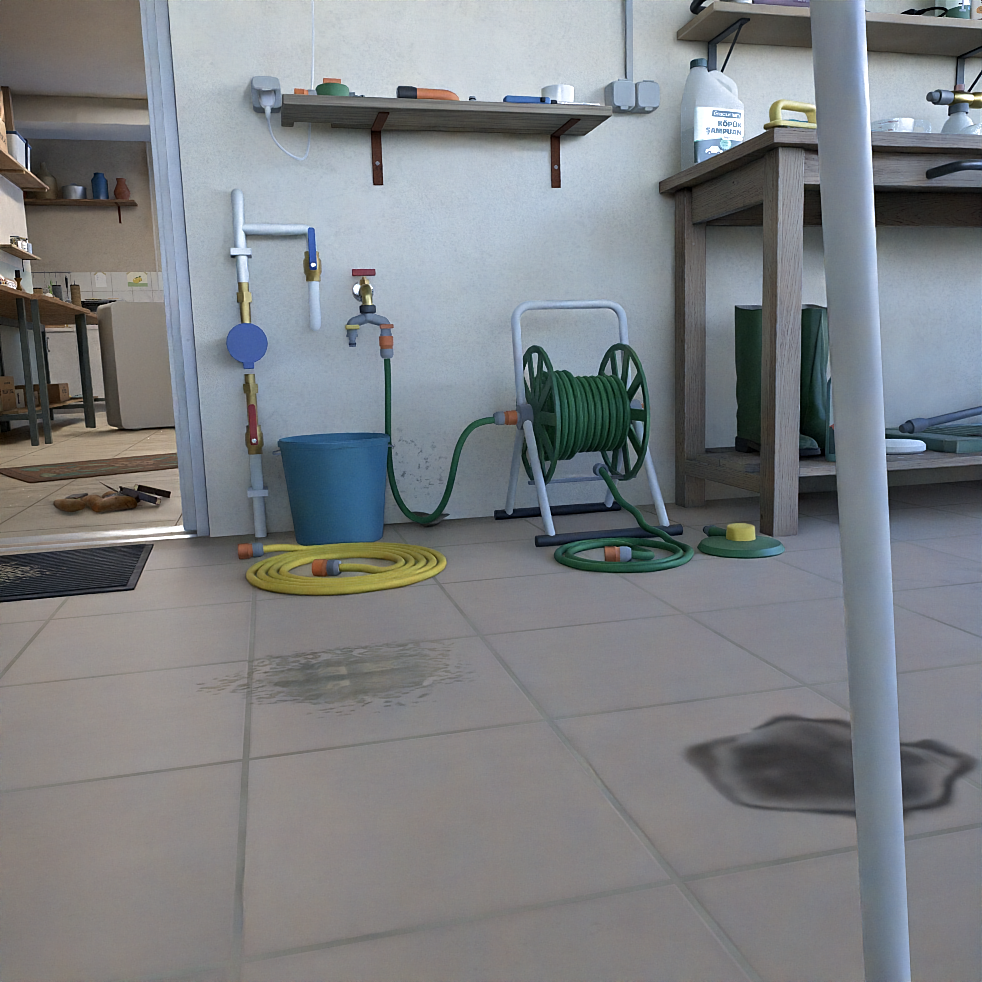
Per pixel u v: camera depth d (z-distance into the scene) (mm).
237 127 2067
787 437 1933
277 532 2208
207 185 2067
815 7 242
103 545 2113
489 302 2265
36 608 1563
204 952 626
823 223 256
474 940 630
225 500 2171
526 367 2311
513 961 607
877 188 2361
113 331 6041
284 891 696
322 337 2176
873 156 1913
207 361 2119
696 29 2216
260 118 2076
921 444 2135
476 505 2328
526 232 2264
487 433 2309
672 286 2379
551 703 1058
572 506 2319
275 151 2094
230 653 1282
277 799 845
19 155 7103
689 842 748
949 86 2501
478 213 2228
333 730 1000
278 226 2064
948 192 2458
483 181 2221
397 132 2155
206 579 1738
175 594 1629
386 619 1427
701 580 1609
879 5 2417
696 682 1111
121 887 709
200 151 2054
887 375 2576
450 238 2220
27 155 7301
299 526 2021
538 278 2288
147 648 1317
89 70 7163
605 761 902
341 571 1725
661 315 2383
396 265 2196
